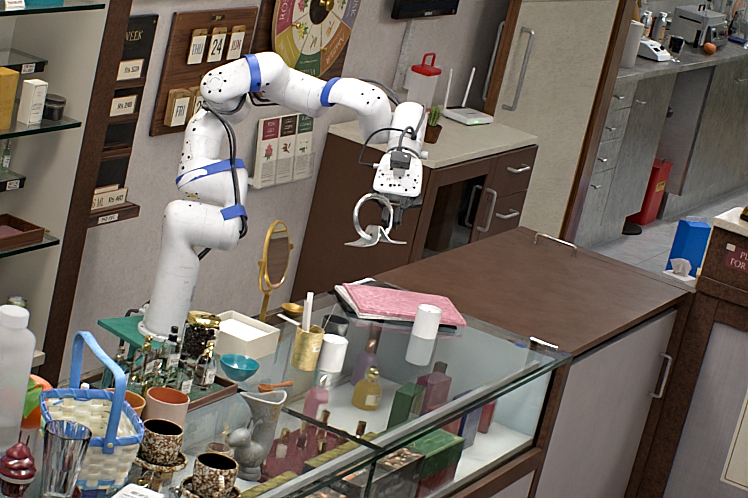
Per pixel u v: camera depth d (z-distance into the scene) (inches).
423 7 264.68
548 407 184.02
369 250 256.74
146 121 217.61
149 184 222.52
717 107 397.64
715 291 213.52
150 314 175.02
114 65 188.68
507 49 284.51
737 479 216.85
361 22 255.66
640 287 211.97
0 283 195.38
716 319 214.81
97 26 185.69
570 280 208.36
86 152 189.34
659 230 388.69
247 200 244.18
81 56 187.02
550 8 291.67
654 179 386.22
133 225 222.35
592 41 308.27
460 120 276.06
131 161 217.58
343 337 166.83
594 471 207.44
